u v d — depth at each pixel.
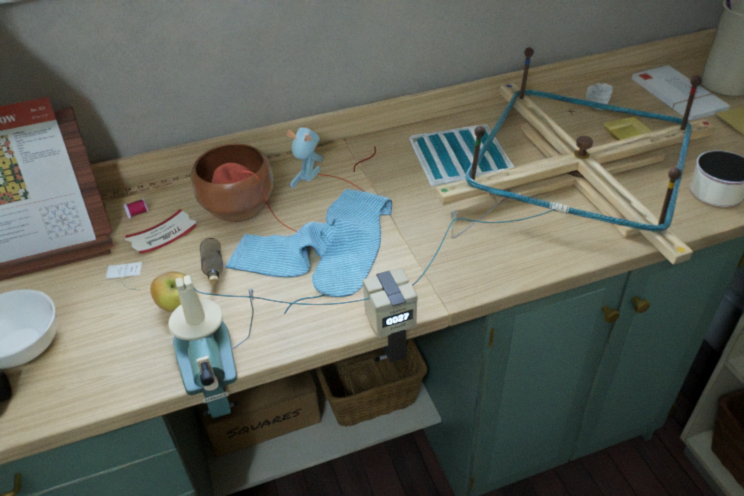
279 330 1.139
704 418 1.785
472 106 1.629
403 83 1.564
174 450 1.173
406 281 1.102
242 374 1.074
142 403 1.040
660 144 1.418
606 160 1.392
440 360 1.633
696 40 1.745
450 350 1.536
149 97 1.375
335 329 1.136
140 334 1.143
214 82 1.402
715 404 1.749
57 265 1.270
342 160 1.497
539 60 1.658
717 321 2.119
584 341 1.416
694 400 2.031
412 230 1.316
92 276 1.251
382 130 1.581
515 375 1.407
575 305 1.315
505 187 1.339
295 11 1.365
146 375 1.079
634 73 1.711
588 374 1.518
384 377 1.860
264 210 1.377
